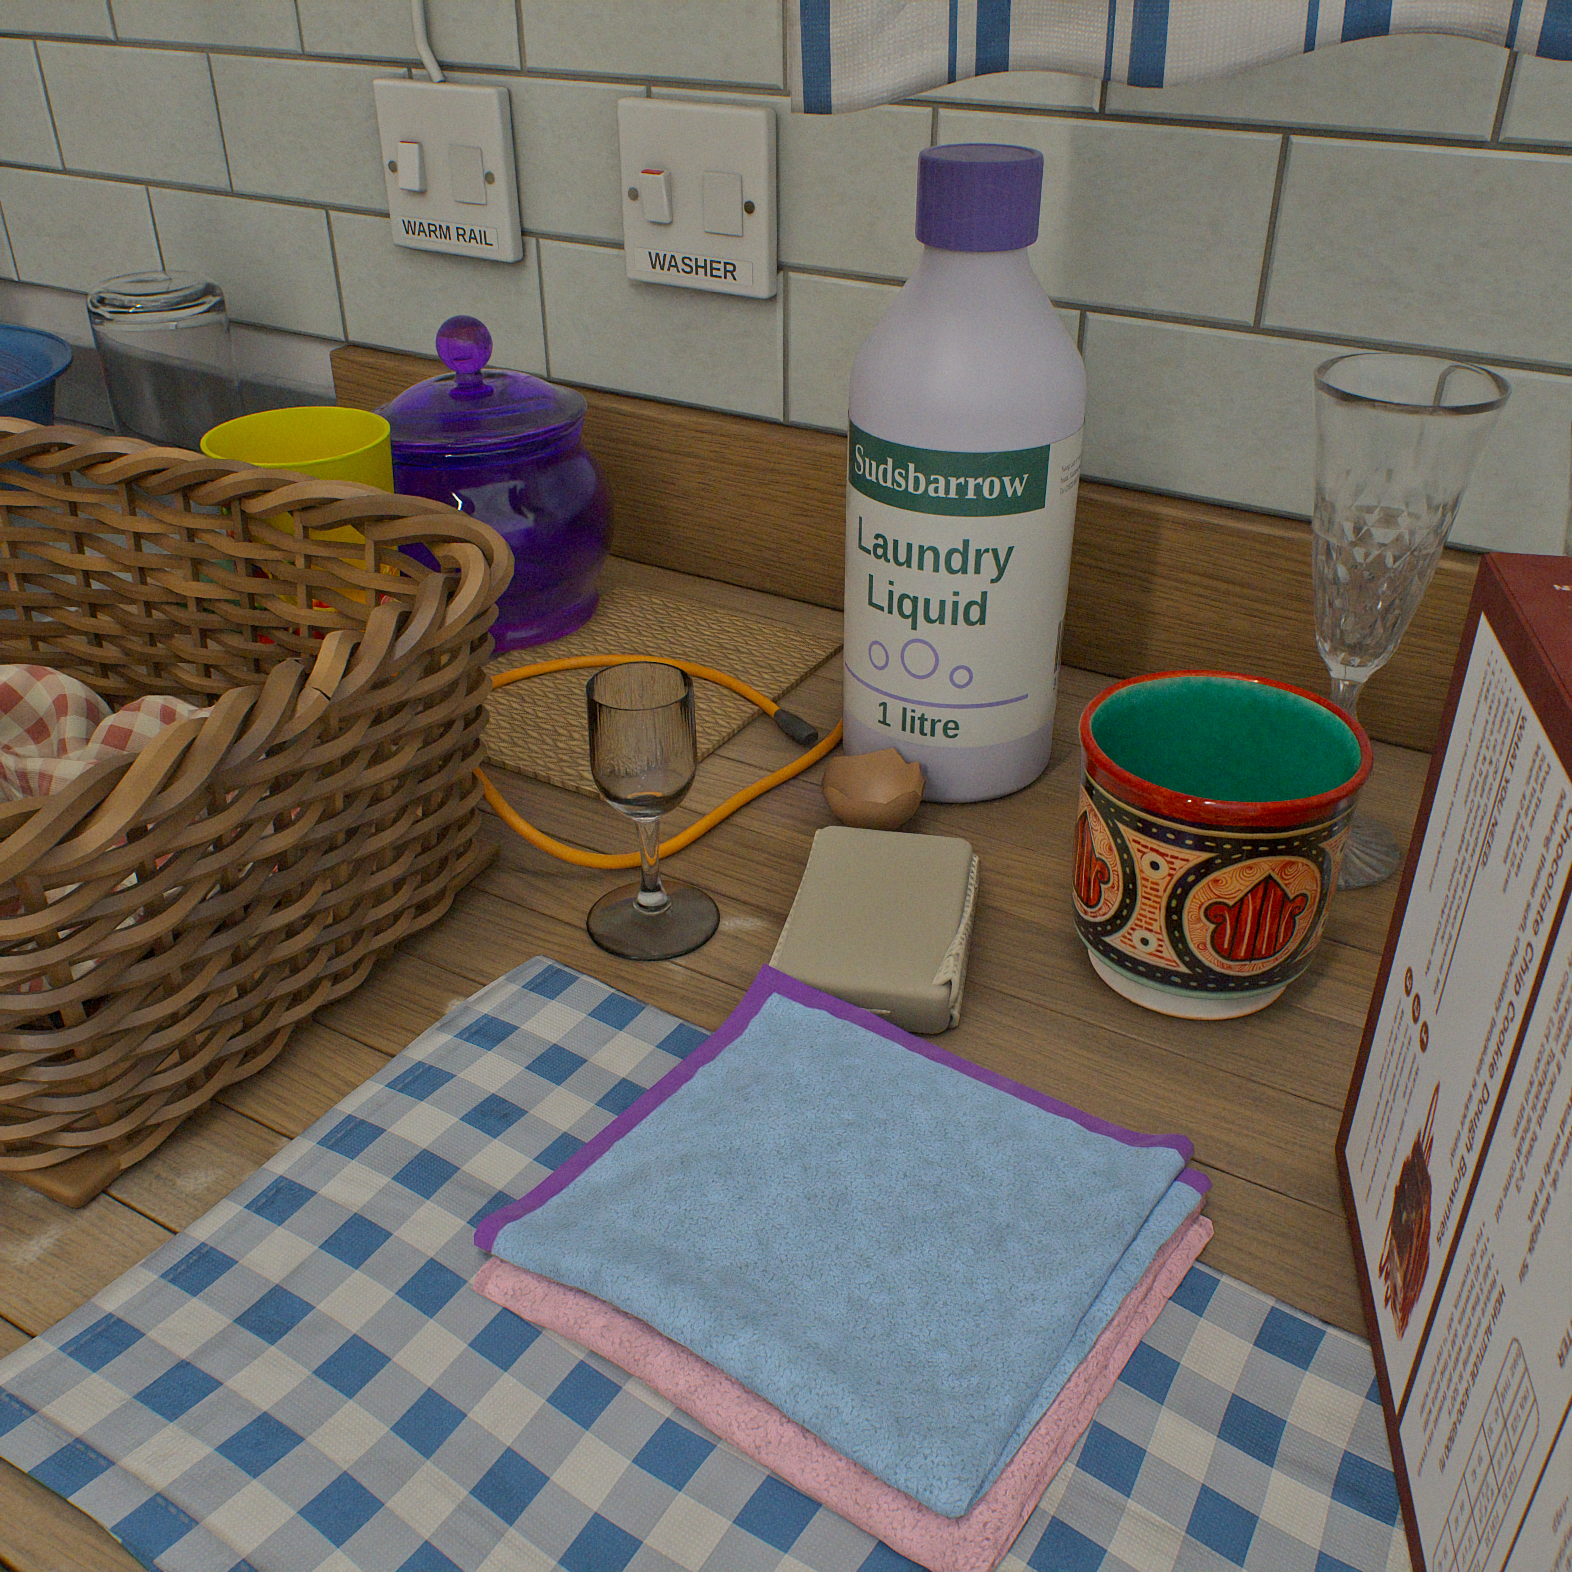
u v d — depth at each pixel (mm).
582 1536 362
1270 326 646
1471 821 357
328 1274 429
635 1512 367
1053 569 604
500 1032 516
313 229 899
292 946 493
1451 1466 331
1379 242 609
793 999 512
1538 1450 283
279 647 629
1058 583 611
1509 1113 314
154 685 663
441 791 601
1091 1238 414
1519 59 558
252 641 633
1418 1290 367
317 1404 393
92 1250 440
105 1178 458
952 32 445
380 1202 451
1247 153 620
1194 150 630
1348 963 553
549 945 564
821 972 517
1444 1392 341
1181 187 639
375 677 473
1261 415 664
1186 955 502
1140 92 629
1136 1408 391
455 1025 519
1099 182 655
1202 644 713
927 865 572
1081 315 688
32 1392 395
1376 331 624
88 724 603
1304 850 482
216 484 602
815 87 461
